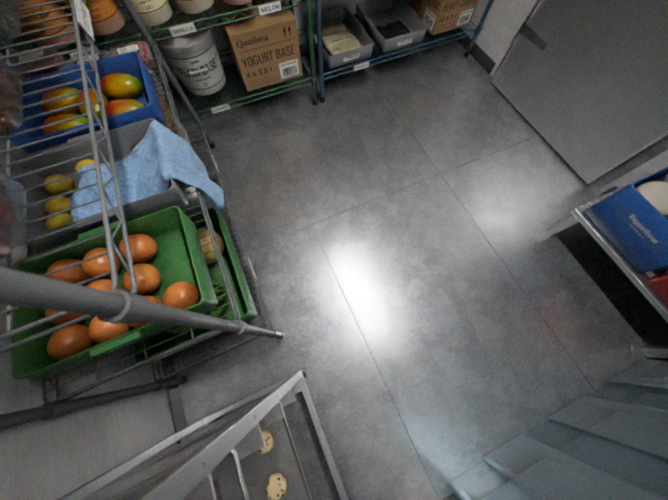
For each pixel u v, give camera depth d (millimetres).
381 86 1684
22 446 518
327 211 1349
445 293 1201
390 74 1725
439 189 1405
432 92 1669
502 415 1028
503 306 1183
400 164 1462
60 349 531
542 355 1109
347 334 1132
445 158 1480
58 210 670
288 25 1216
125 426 756
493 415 1028
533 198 1391
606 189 1386
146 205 659
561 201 1386
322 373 1076
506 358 1104
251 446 380
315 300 1184
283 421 670
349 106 1618
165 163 665
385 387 1060
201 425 884
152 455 645
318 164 1456
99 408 703
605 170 1316
